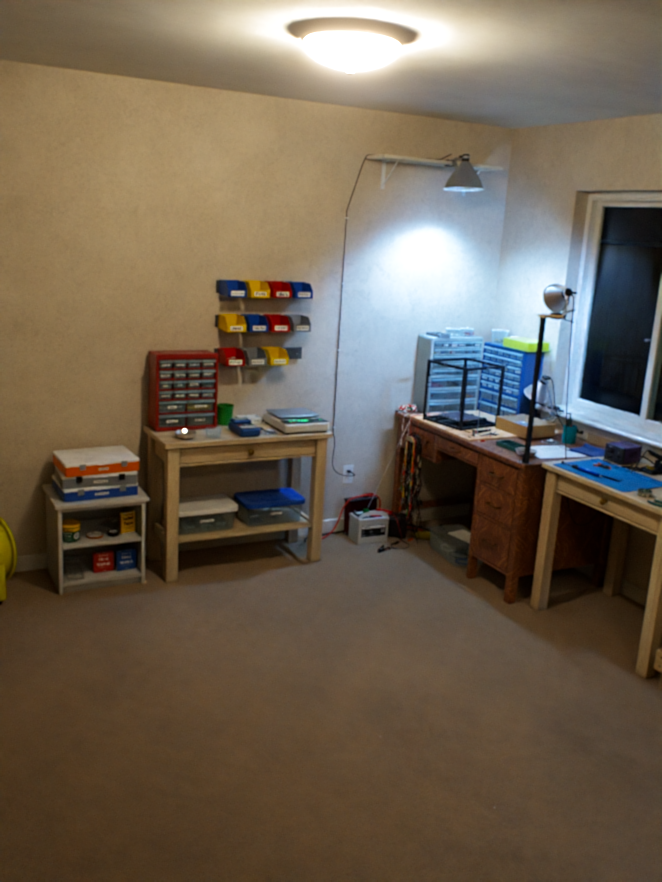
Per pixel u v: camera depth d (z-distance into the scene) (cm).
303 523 468.0
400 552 494.4
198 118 424.0
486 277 528.2
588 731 326.2
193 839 257.0
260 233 453.5
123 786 278.8
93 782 279.8
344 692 342.9
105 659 356.8
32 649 361.2
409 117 477.3
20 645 363.9
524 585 458.6
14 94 383.9
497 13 246.0
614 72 321.6
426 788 287.1
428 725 323.7
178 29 293.5
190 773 287.3
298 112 447.0
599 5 231.0
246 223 448.6
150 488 450.0
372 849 257.5
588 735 323.6
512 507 426.2
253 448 440.8
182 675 348.1
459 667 368.1
